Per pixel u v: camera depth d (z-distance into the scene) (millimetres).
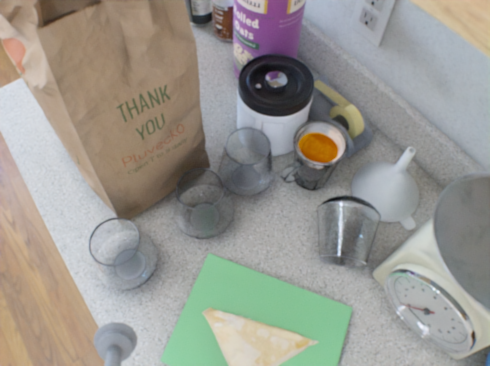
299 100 631
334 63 765
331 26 754
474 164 618
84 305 1486
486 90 552
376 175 654
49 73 407
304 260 630
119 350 392
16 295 1502
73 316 1466
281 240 647
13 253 1587
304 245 643
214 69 835
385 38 660
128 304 596
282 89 647
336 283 612
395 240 646
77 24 393
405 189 639
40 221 1658
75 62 414
